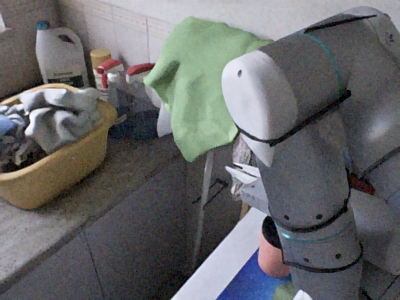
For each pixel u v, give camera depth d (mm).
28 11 1226
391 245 491
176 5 980
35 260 854
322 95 352
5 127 848
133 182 1051
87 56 1355
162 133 1102
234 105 392
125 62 1232
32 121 861
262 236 706
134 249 1279
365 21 368
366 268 557
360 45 357
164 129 1095
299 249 464
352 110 360
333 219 429
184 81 921
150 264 1434
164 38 1060
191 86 913
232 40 835
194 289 740
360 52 355
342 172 426
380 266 520
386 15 375
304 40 358
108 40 1227
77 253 1023
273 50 354
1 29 1187
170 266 1607
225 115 884
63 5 1284
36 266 865
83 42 1324
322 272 464
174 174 1286
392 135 312
